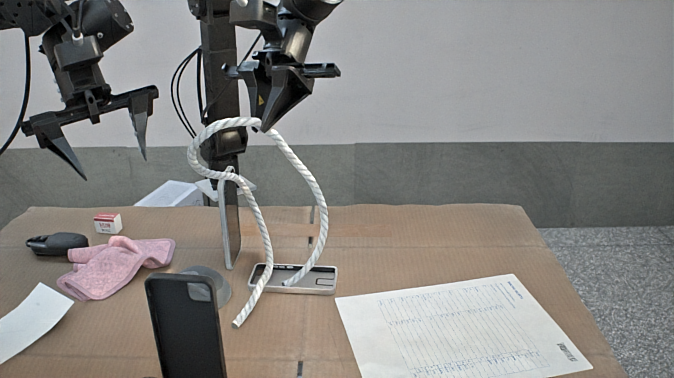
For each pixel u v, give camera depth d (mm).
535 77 2661
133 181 2891
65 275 872
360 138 2795
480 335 740
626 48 2596
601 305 2381
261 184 2897
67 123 691
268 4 675
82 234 934
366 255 926
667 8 2514
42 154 2826
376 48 2607
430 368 687
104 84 691
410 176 2875
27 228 1018
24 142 2803
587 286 2510
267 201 2938
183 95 2703
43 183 2895
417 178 2880
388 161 2841
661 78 2656
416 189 2906
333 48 2608
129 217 1054
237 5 670
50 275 876
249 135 2789
